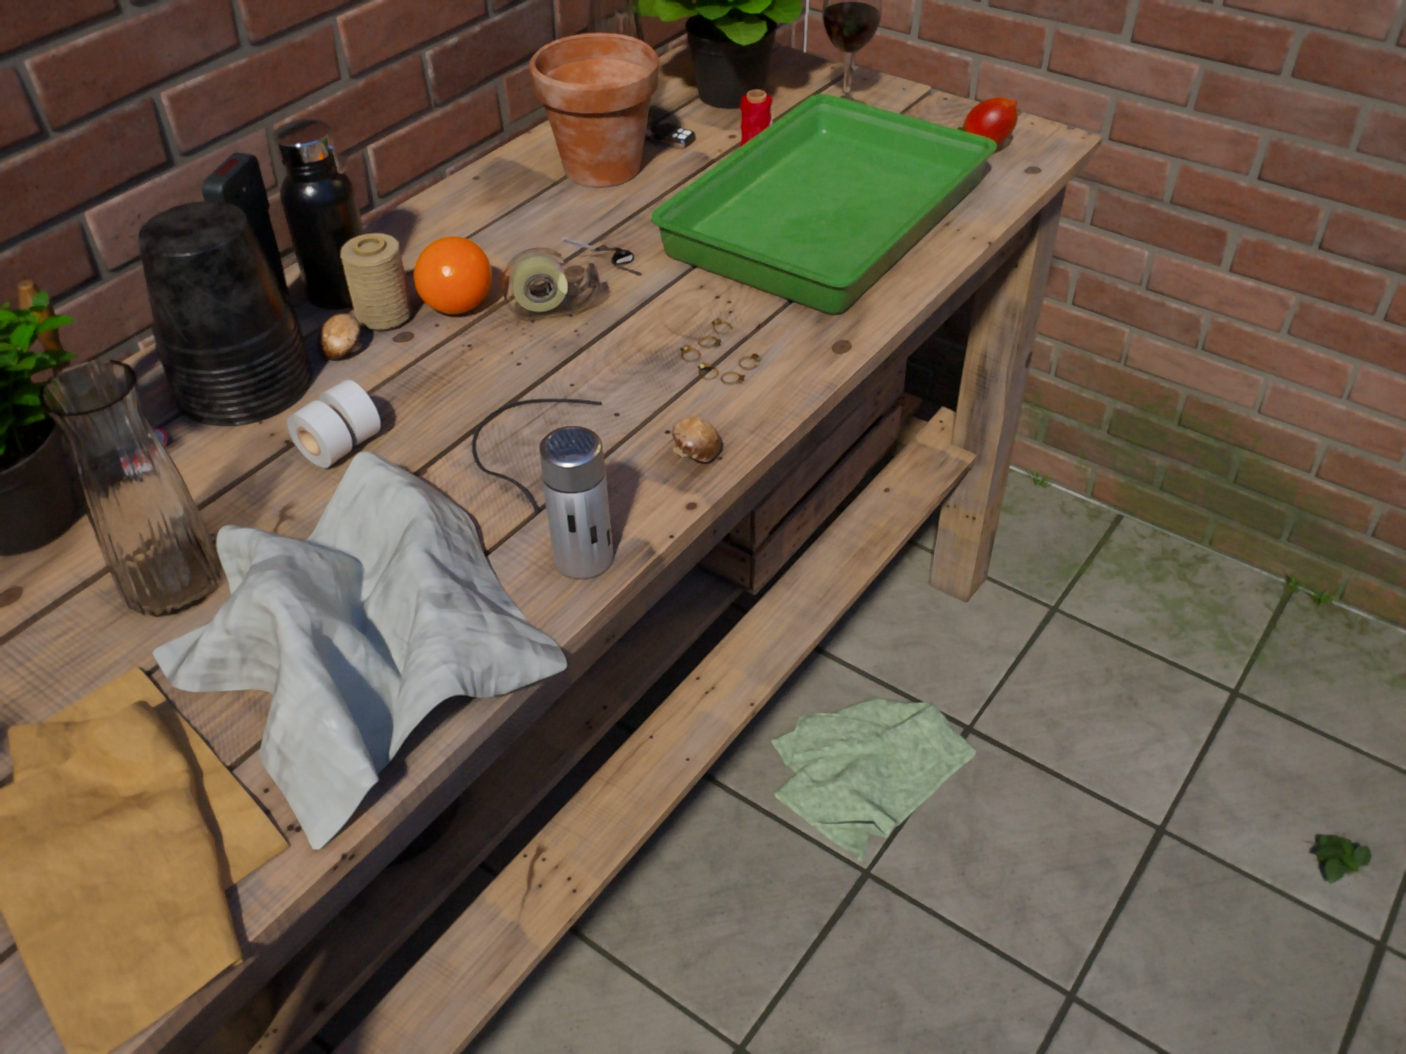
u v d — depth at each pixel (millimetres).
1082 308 2070
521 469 1126
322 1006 1280
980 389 1821
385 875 1389
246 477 1133
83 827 831
